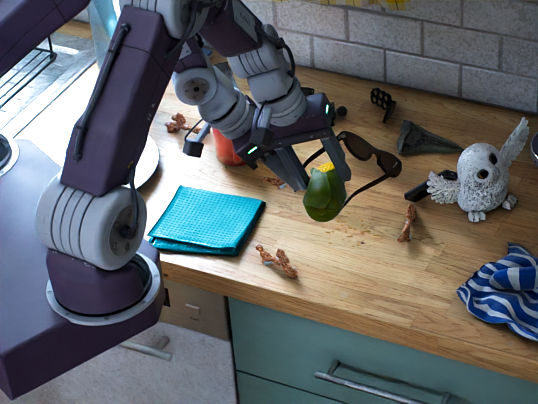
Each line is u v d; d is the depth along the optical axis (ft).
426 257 7.447
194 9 5.676
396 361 7.280
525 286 7.081
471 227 7.622
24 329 5.767
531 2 8.013
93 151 5.591
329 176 6.954
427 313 7.097
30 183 6.580
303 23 8.824
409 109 8.572
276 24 8.935
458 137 8.302
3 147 6.832
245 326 7.661
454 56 8.452
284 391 7.824
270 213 7.840
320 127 6.693
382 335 7.136
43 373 5.843
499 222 7.641
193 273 7.521
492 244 7.496
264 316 7.545
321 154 8.258
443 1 8.266
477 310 7.025
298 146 8.338
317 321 7.295
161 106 8.783
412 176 8.026
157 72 5.684
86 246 5.581
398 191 7.922
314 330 7.429
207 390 8.131
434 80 8.618
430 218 7.709
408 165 8.113
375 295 7.233
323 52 8.882
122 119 5.585
